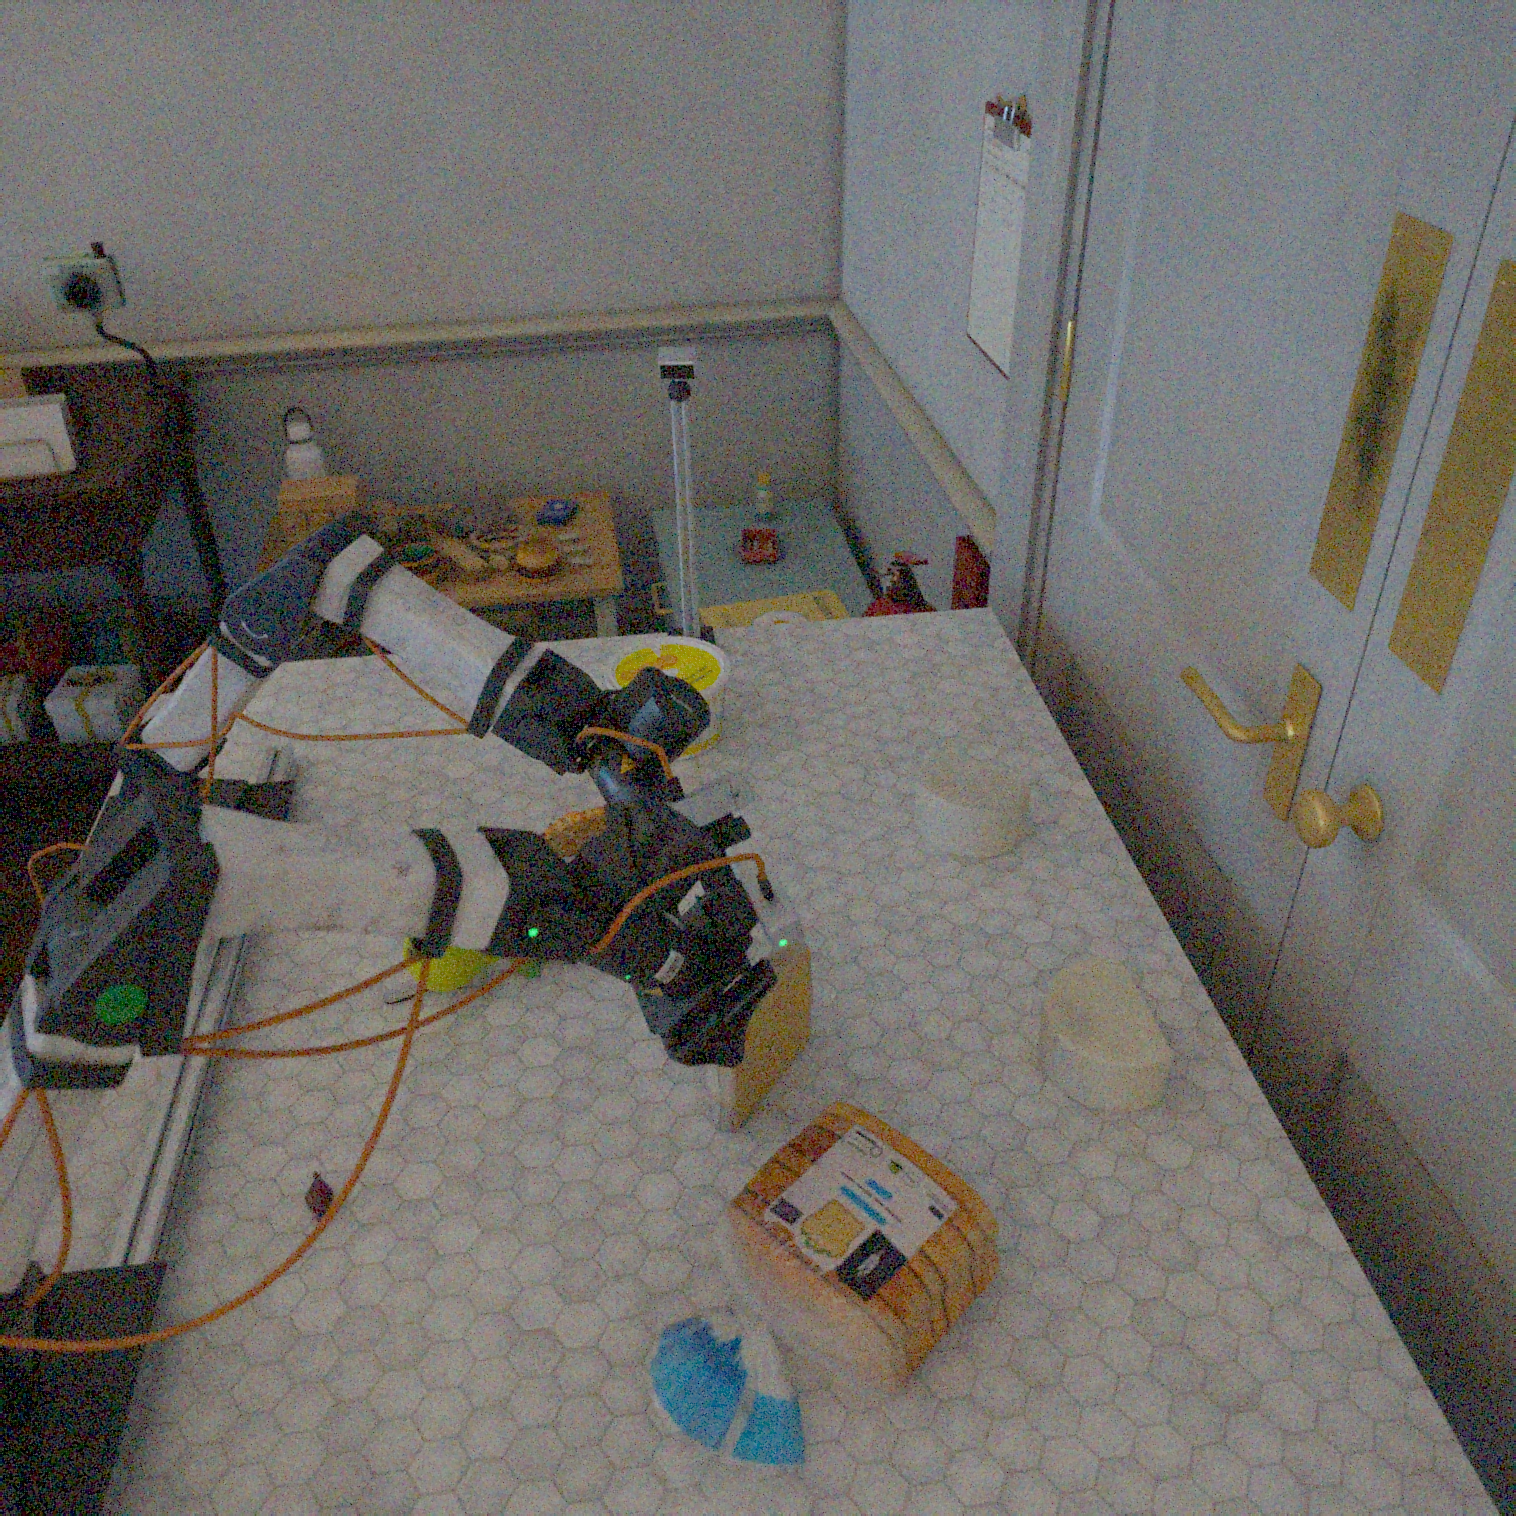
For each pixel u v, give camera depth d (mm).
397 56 2529
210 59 2485
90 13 2417
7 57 2435
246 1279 996
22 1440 852
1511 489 901
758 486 2951
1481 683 969
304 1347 950
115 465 2340
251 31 2470
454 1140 1098
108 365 2742
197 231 2647
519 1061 1166
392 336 2793
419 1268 1001
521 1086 1143
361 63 2526
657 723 1070
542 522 2897
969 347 2042
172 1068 1127
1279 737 1202
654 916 938
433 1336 955
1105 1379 920
